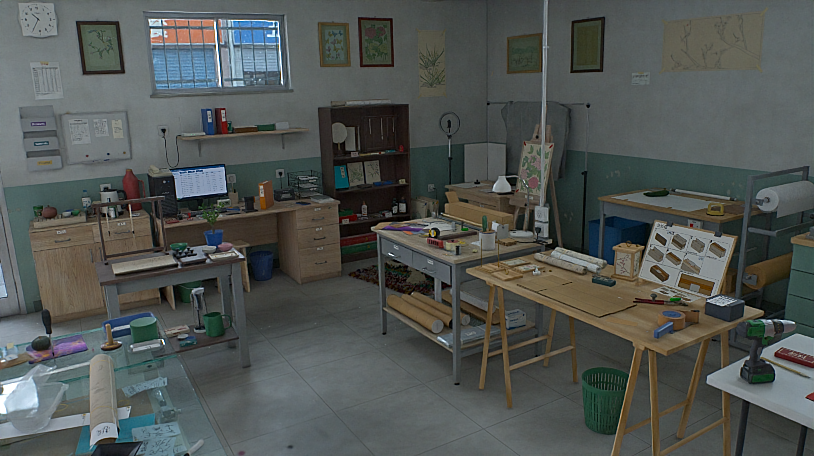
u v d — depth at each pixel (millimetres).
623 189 5533
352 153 5993
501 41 6689
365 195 6448
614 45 5375
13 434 1716
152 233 5391
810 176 4091
